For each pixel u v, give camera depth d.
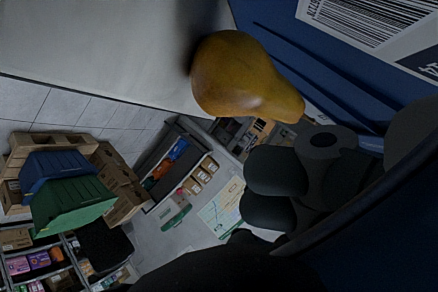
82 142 1.601
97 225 1.862
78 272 1.669
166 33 0.111
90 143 1.564
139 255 2.176
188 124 2.323
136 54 0.108
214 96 0.104
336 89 0.054
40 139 1.469
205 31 0.131
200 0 0.111
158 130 2.365
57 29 0.083
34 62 0.087
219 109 0.105
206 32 0.133
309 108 0.779
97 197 1.051
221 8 0.129
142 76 0.121
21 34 0.078
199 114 0.223
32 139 1.438
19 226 2.109
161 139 2.604
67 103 1.416
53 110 1.399
